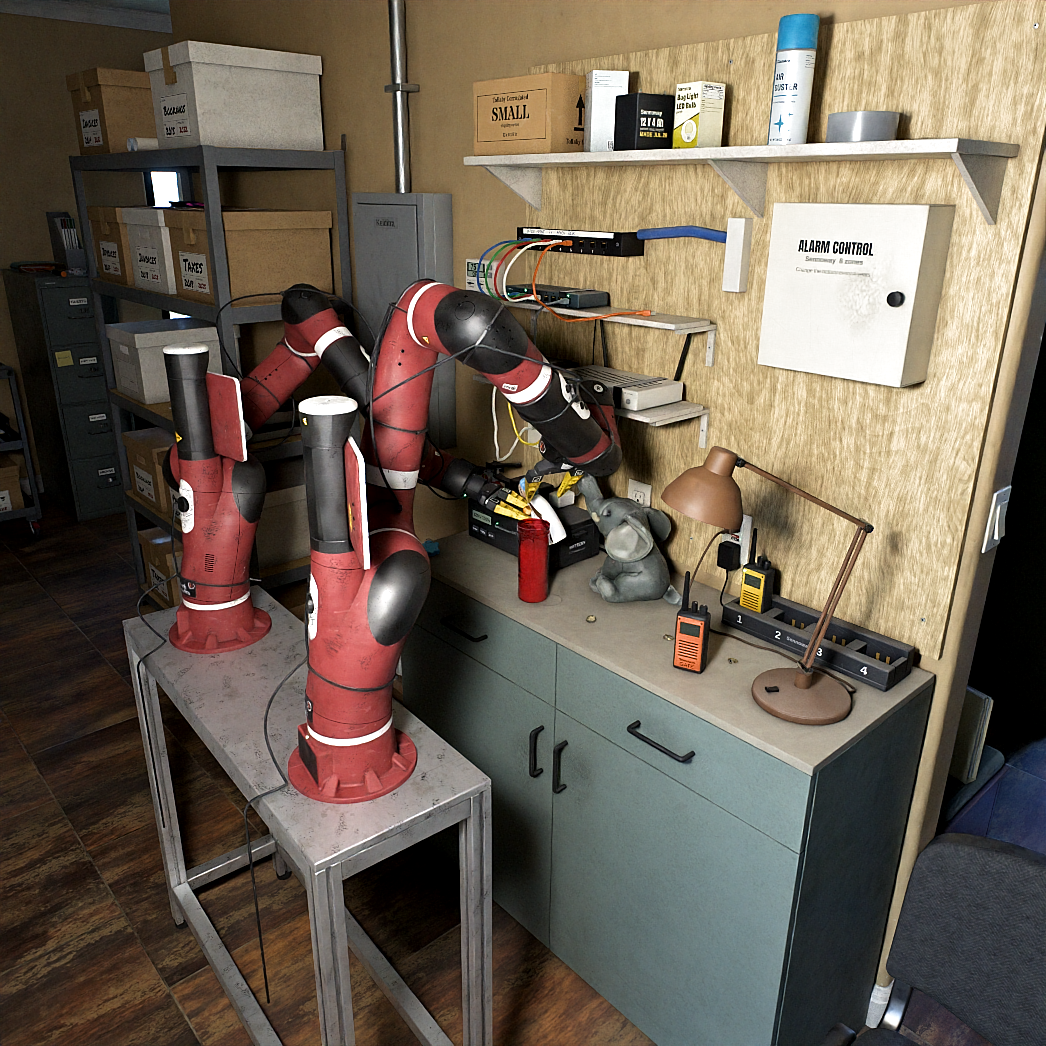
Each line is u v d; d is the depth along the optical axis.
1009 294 1.395
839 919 1.644
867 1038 1.391
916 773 1.732
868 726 1.479
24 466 5.238
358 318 2.886
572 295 1.933
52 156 4.909
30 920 2.211
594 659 1.702
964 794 1.997
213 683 1.670
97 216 3.229
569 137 1.800
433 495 2.792
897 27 1.429
